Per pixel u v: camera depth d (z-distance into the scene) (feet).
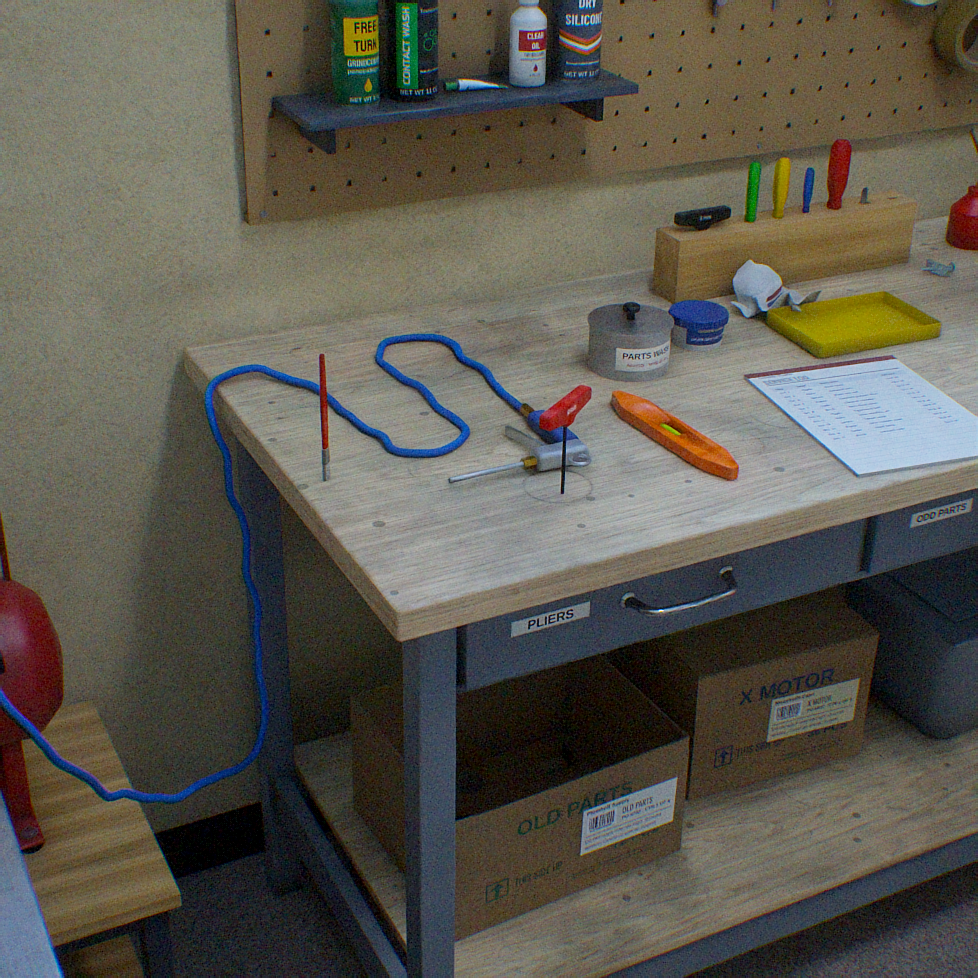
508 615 5.274
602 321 6.371
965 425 6.007
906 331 6.723
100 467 6.746
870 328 6.885
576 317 6.962
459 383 6.311
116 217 6.297
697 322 6.568
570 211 7.296
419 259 7.032
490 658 5.321
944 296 7.271
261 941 7.557
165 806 7.711
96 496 6.798
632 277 7.423
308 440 5.833
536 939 6.503
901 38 7.669
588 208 7.336
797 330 6.694
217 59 6.208
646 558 5.201
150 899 5.876
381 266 6.958
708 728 7.132
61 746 6.683
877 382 6.351
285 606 7.070
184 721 7.541
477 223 7.091
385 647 7.922
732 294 7.242
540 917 6.617
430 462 5.691
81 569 6.920
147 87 6.127
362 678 7.941
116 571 7.006
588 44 6.510
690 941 6.567
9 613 5.855
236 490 7.113
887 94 7.781
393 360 6.505
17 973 3.469
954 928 7.714
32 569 6.808
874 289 7.336
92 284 6.373
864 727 7.834
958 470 5.745
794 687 7.243
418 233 6.972
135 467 6.825
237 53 6.178
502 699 7.402
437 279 7.122
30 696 5.843
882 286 7.373
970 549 8.053
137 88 6.111
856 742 7.595
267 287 6.743
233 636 7.457
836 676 7.325
